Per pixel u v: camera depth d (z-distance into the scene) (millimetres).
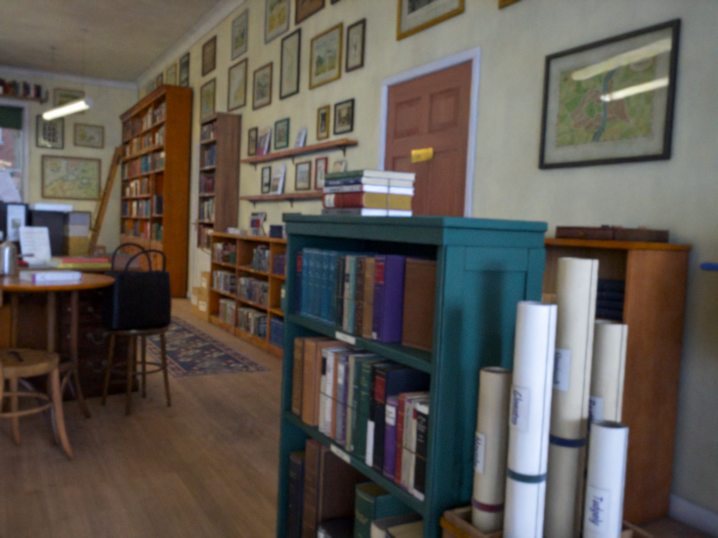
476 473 1255
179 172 8849
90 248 11208
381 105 4496
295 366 1987
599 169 2884
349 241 2077
